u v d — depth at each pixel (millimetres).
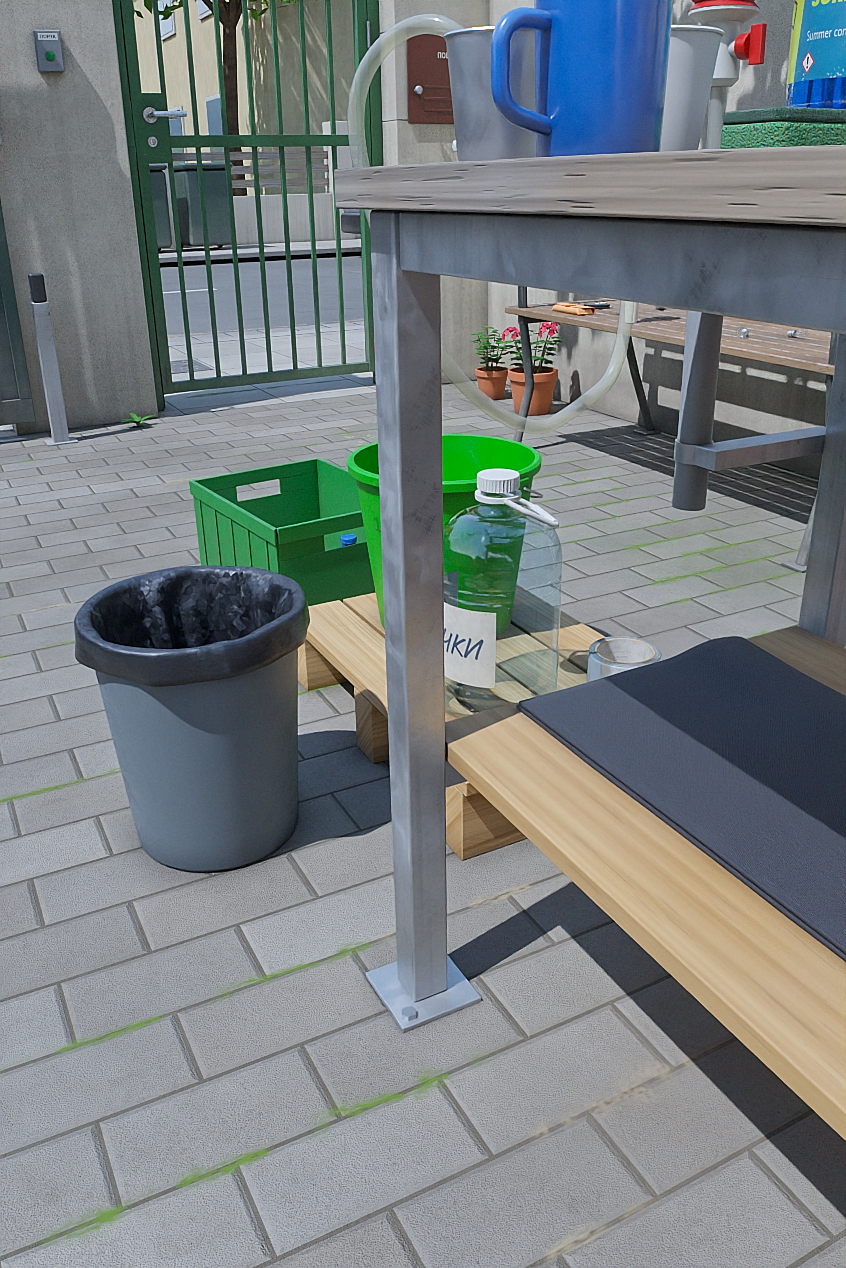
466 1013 1010
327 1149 866
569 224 540
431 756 907
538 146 603
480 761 884
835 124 629
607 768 852
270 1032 991
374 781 1409
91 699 1648
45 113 3131
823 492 1067
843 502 1046
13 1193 826
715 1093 912
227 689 1112
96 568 2217
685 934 675
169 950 1100
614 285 517
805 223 375
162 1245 784
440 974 1018
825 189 363
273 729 1182
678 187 429
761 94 2655
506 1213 807
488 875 1213
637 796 821
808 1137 864
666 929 681
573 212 498
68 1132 883
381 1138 876
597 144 575
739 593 2019
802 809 796
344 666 1475
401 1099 914
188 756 1139
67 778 1427
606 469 2895
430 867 956
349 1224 800
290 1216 807
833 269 395
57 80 3112
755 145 638
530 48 657
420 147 3738
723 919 688
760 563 2173
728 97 2759
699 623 1886
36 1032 992
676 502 1048
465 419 3531
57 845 1280
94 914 1157
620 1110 898
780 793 818
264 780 1198
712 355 977
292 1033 989
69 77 3124
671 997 1023
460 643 1259
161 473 2944
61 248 3299
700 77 715
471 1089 923
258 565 1849
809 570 1108
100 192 3292
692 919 689
